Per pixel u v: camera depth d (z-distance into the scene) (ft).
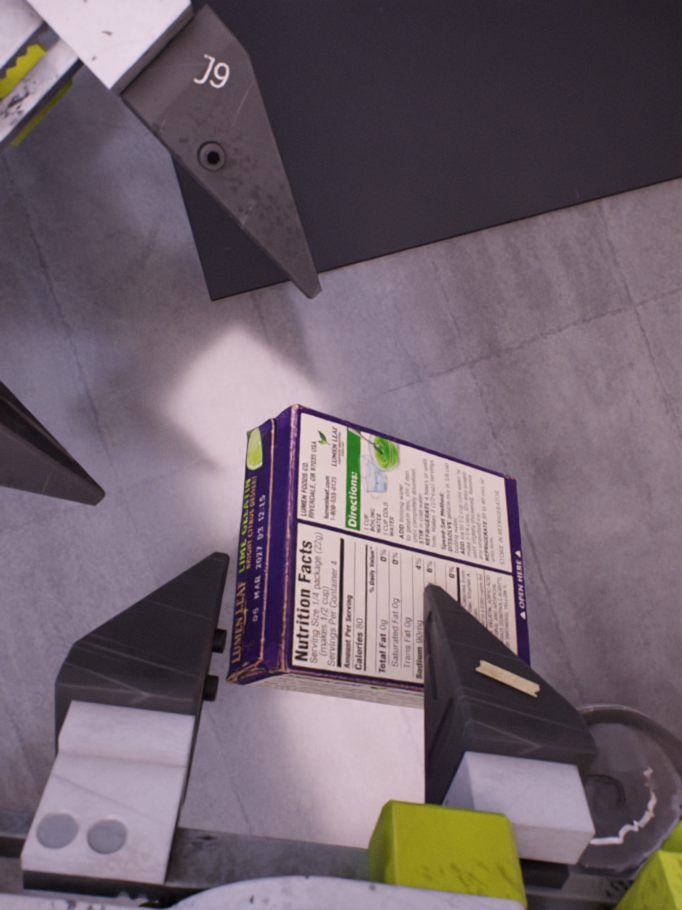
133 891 0.419
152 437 1.103
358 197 1.096
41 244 1.092
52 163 1.090
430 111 1.098
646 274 1.129
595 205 1.124
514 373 1.124
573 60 1.106
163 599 0.567
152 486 1.104
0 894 0.395
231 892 0.387
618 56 1.109
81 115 1.091
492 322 1.121
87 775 0.444
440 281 1.117
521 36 1.102
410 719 1.126
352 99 1.093
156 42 0.497
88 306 1.096
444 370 1.119
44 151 1.090
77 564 1.101
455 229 1.103
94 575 1.103
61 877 0.412
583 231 1.124
